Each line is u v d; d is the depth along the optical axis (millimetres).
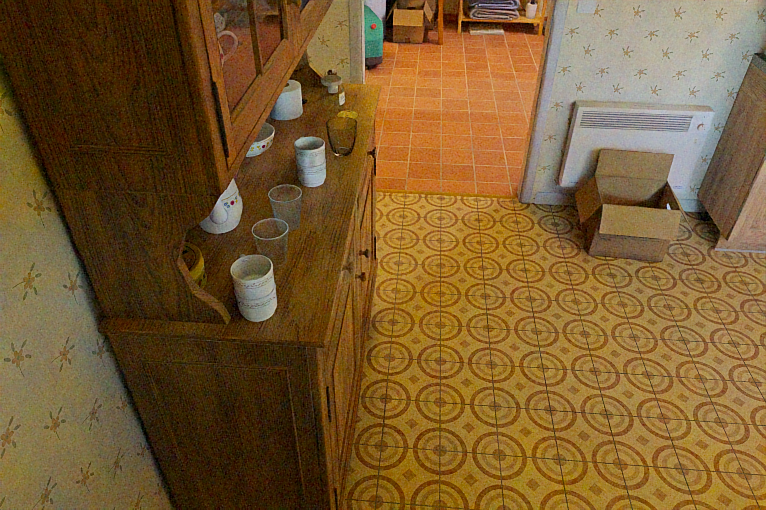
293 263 1287
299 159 1496
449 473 1890
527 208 3145
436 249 2847
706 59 2647
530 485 1859
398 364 2258
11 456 933
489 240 2909
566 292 2601
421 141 3765
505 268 2733
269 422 1297
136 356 1195
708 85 2718
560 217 3078
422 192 3262
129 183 946
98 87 846
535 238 2926
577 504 1809
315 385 1205
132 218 990
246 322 1139
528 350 2321
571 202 3152
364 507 1796
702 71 2681
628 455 1948
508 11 5397
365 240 2078
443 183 3347
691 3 2509
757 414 2084
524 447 1969
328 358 1300
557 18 2580
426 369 2239
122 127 883
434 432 2013
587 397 2138
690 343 2359
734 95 2737
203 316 1123
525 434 2010
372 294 2412
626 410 2093
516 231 2973
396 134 3842
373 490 1841
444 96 4354
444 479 1873
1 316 892
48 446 1027
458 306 2523
